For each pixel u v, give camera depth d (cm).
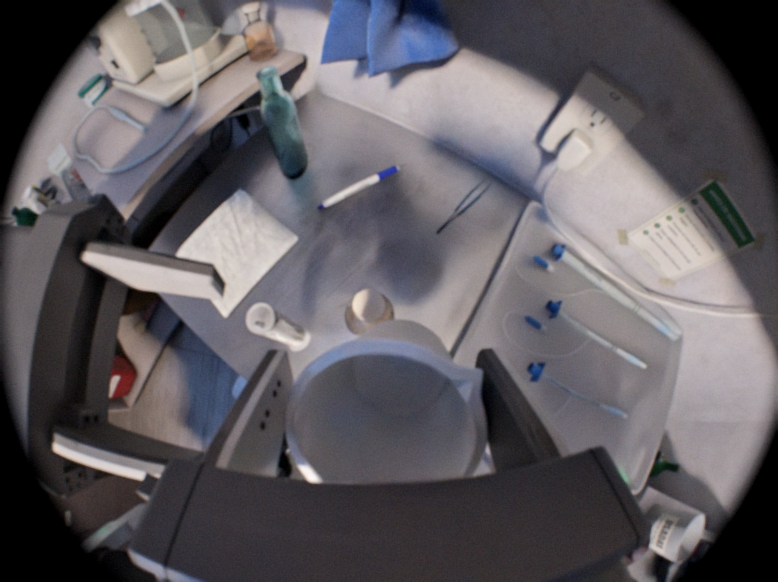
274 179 37.1
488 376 9.2
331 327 32.2
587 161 25.3
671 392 31.2
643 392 32.8
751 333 22.8
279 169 37.7
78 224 5.6
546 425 6.3
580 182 32.1
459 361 31.7
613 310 36.1
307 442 9.8
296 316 32.1
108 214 7.4
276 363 9.1
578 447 30.0
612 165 26.5
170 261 7.7
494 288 32.9
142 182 24.7
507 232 37.8
